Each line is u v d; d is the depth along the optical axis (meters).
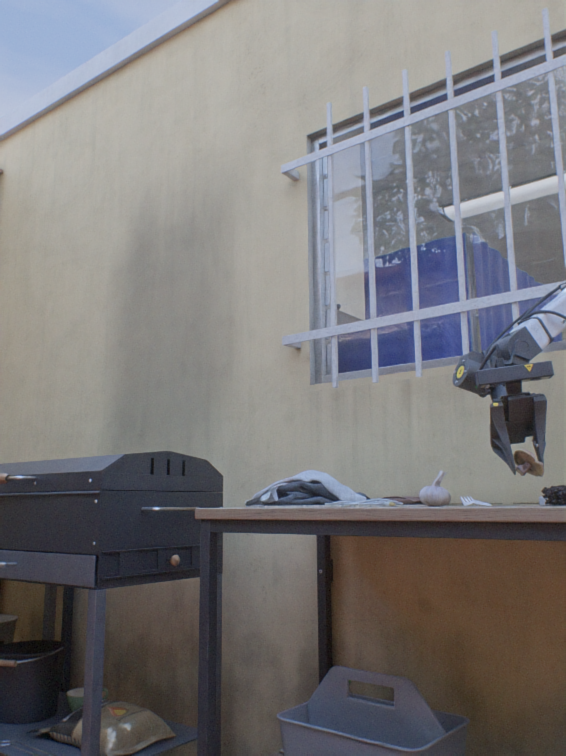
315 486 1.540
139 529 1.653
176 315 2.350
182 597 2.137
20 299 2.998
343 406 1.871
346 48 2.054
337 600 1.794
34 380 2.835
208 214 2.325
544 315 1.280
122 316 2.534
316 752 1.393
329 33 2.105
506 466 1.571
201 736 1.385
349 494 1.550
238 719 1.935
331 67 2.080
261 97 2.249
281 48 2.225
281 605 1.901
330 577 1.799
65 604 2.428
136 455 1.673
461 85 1.820
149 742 1.684
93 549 1.559
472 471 1.619
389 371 1.827
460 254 1.652
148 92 2.640
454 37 1.826
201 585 1.445
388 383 1.795
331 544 1.830
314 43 2.138
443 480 1.661
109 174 2.720
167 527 1.726
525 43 1.697
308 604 1.847
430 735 1.361
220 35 2.425
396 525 1.189
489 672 1.527
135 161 2.626
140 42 2.671
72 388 2.661
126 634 2.269
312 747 1.400
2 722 1.887
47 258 2.911
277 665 1.880
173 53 2.578
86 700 1.498
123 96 2.740
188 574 1.765
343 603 1.781
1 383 2.992
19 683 1.886
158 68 2.623
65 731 1.708
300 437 1.946
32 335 2.895
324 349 1.985
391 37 1.956
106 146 2.762
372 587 1.736
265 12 2.298
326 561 1.793
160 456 1.736
